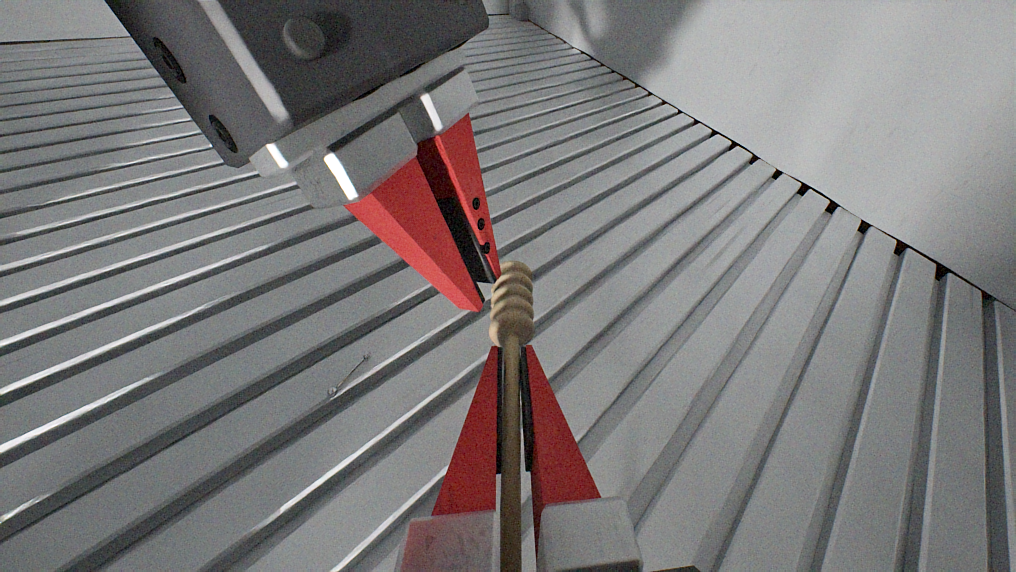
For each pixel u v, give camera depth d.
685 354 0.206
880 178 0.323
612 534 0.064
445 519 0.064
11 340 0.167
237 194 0.258
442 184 0.101
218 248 0.220
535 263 0.245
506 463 0.095
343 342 0.194
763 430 0.190
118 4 0.059
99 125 0.299
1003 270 0.273
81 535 0.123
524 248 0.254
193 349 0.174
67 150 0.270
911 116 0.297
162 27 0.054
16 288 0.185
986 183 0.272
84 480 0.136
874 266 0.290
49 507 0.132
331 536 0.130
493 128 0.392
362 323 0.196
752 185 0.363
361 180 0.068
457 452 0.079
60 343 0.168
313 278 0.213
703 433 0.174
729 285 0.254
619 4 0.549
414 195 0.082
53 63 0.368
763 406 0.189
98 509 0.128
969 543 0.154
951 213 0.292
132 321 0.180
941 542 0.153
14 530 0.128
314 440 0.152
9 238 0.209
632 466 0.160
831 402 0.195
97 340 0.171
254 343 0.179
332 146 0.065
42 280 0.190
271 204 0.255
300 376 0.171
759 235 0.320
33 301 0.187
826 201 0.358
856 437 0.184
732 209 0.328
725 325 0.226
